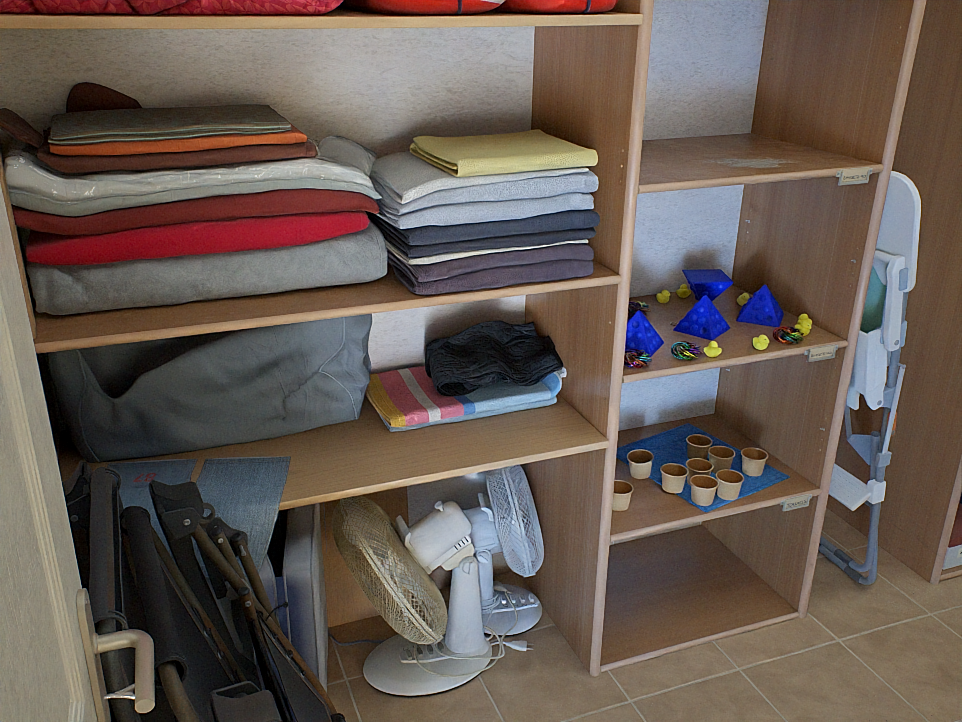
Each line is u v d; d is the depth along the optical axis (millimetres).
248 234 1724
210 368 2000
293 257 1779
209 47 1947
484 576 2543
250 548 1836
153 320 1681
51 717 760
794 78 2343
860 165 2102
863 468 2978
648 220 2517
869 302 2371
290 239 1759
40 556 790
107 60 1887
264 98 2026
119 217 1639
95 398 1957
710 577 2766
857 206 2200
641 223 2512
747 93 2480
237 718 1138
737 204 2607
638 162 1863
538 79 2207
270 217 1755
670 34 2330
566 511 2401
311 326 2072
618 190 1919
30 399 819
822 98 2261
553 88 2138
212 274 1734
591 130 1994
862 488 2540
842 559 2731
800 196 2378
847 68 2174
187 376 1979
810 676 2411
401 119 2156
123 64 1900
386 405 2164
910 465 2792
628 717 2269
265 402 2039
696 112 2444
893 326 2232
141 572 1347
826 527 3058
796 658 2473
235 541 1728
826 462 2425
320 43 2025
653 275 2593
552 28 2103
